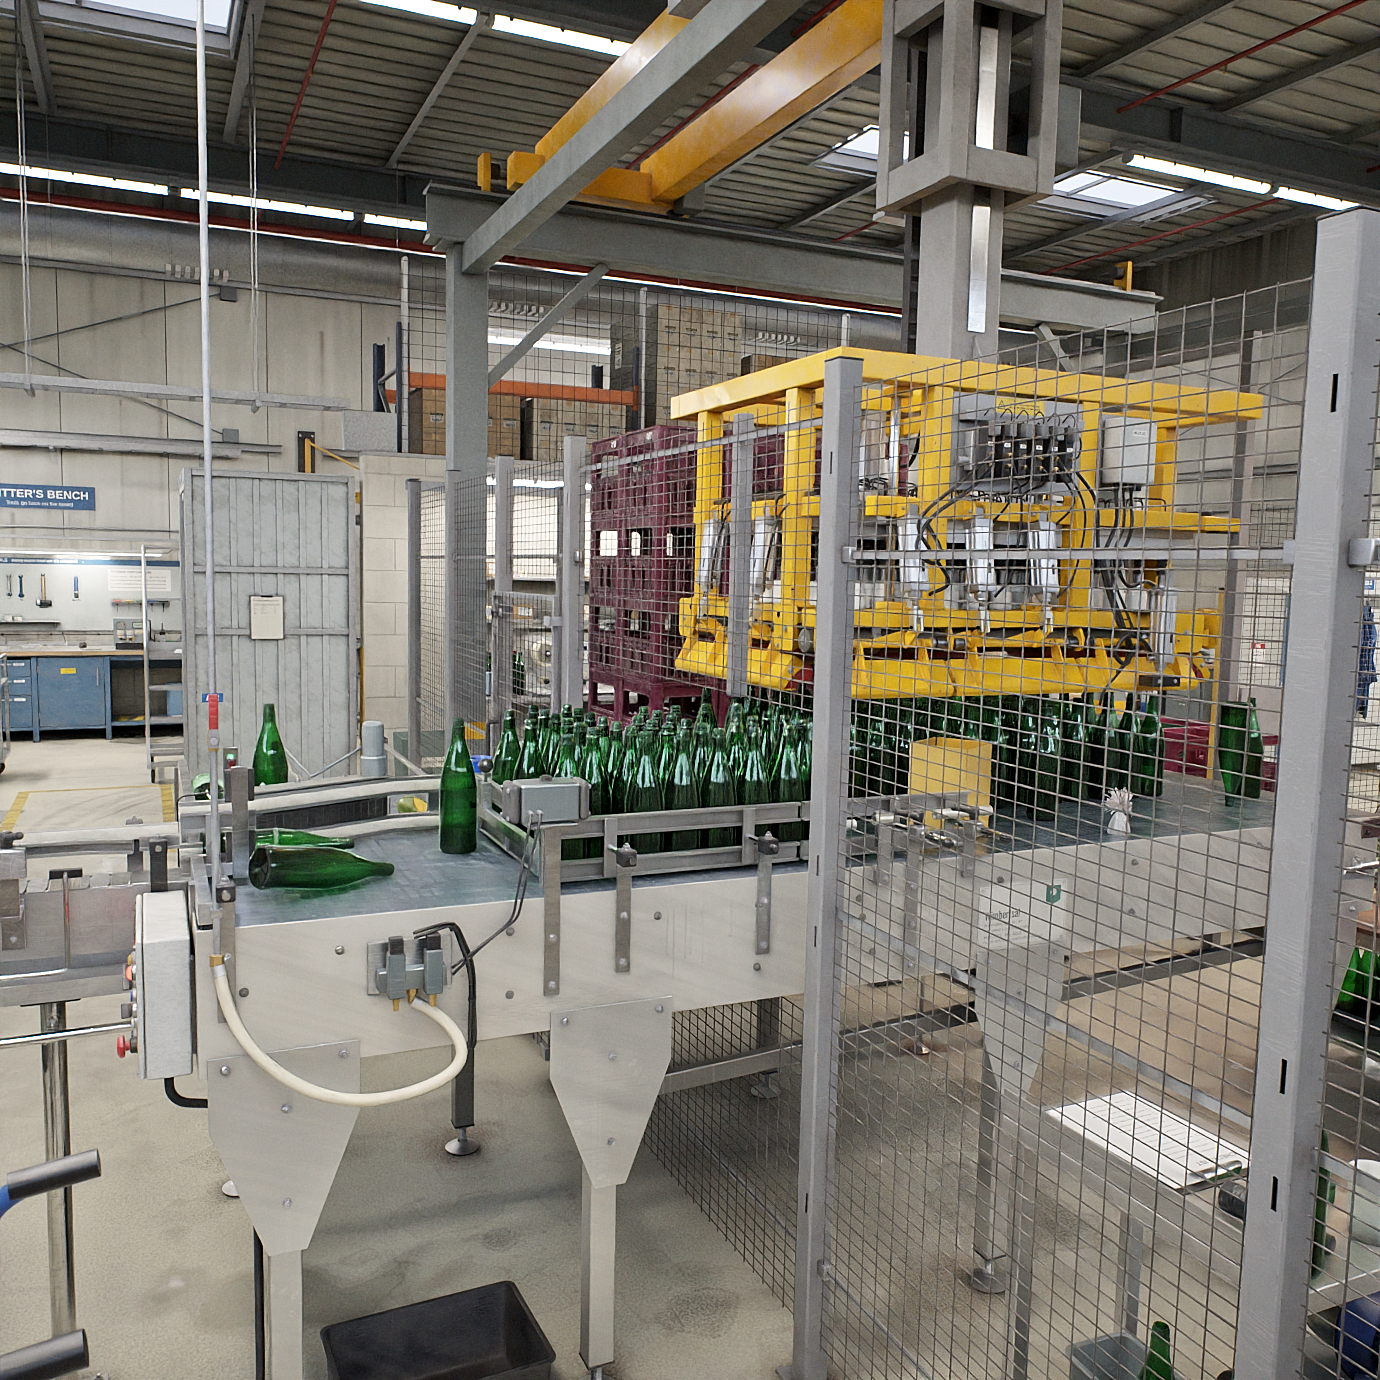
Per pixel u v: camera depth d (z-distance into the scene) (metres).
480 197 6.109
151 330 12.434
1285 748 1.493
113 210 12.022
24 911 2.371
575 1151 3.742
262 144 10.805
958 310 3.577
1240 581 5.656
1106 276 14.882
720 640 3.573
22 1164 3.584
